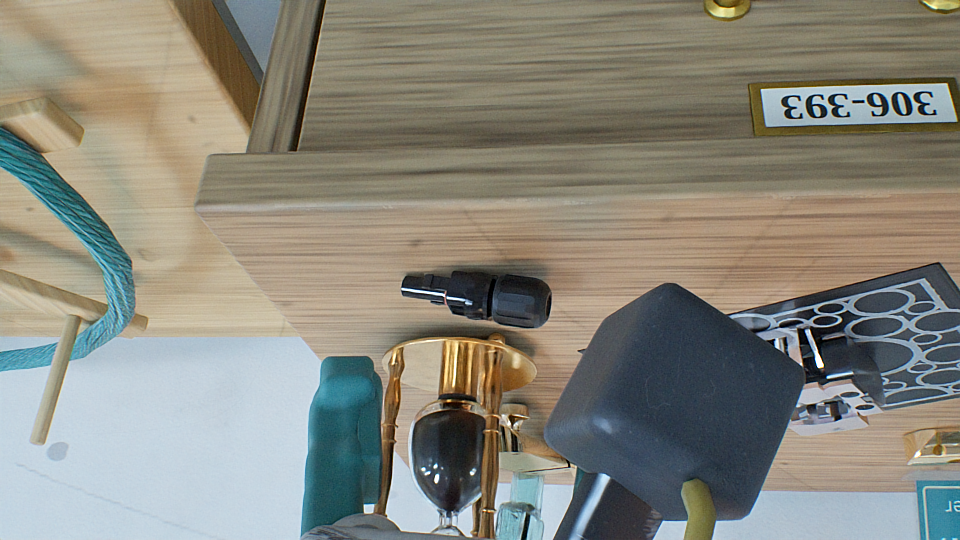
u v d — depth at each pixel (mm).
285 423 687
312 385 700
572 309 335
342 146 308
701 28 314
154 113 431
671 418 101
